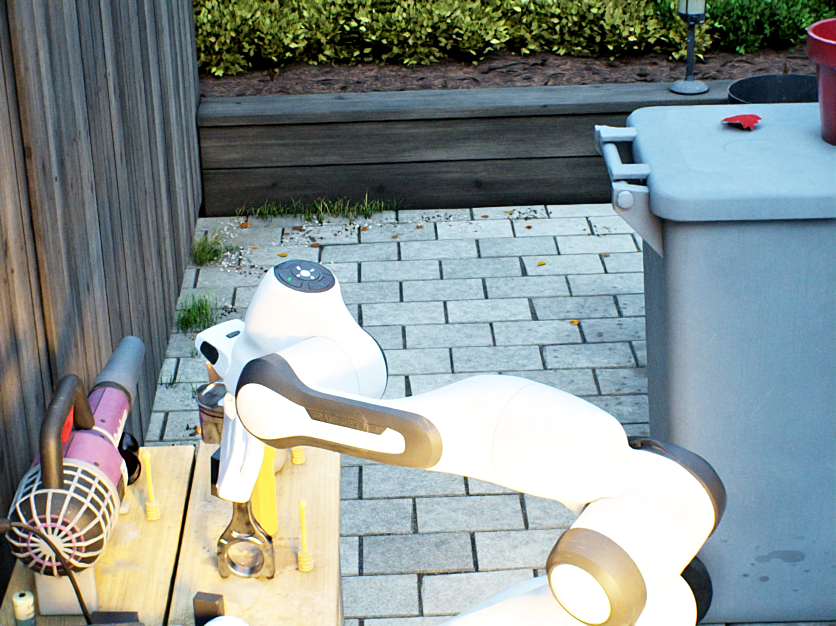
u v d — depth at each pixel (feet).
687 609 5.797
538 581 6.648
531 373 14.834
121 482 7.927
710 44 20.755
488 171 18.538
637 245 17.523
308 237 17.932
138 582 8.035
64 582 7.721
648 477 5.661
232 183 18.507
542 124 18.349
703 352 10.426
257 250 17.635
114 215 12.396
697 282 10.218
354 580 11.924
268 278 6.292
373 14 20.355
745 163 10.201
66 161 10.577
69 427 7.784
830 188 9.911
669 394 10.664
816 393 10.548
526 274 16.903
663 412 10.998
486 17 20.333
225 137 18.303
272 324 6.297
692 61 18.366
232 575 8.066
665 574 5.544
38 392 9.446
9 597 7.947
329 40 20.606
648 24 20.149
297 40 20.175
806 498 10.884
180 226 16.433
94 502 7.575
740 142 10.560
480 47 20.256
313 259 17.362
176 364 15.229
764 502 10.899
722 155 10.345
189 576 8.071
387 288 16.643
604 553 5.433
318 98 18.590
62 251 10.317
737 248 10.119
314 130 18.302
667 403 10.737
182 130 16.923
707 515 5.700
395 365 15.054
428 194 18.621
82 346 10.894
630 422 13.971
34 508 7.464
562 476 5.566
